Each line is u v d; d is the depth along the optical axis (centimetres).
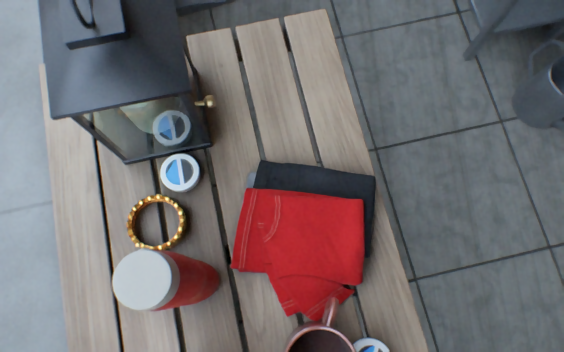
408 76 147.0
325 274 56.0
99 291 57.1
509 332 126.2
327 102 64.2
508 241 133.0
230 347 55.5
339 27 152.0
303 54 66.2
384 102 144.6
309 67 65.7
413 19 152.6
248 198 59.2
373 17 152.8
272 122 63.4
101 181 61.8
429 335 126.0
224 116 63.5
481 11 134.9
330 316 49.1
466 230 133.8
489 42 150.2
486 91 145.7
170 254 43.8
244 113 63.7
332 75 65.4
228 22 152.2
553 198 136.3
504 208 135.5
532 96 133.3
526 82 139.3
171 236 59.0
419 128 142.3
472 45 141.1
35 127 65.6
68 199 60.2
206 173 61.3
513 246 132.6
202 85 64.8
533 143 140.8
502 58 148.6
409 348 55.6
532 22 133.9
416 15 153.0
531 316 127.3
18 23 70.1
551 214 135.0
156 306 40.0
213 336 55.8
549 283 129.7
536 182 137.6
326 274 56.0
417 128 142.3
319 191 58.9
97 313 56.4
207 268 53.5
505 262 131.2
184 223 57.6
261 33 67.1
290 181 59.5
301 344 55.1
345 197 58.8
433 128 142.3
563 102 125.8
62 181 60.9
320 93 64.6
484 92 145.6
